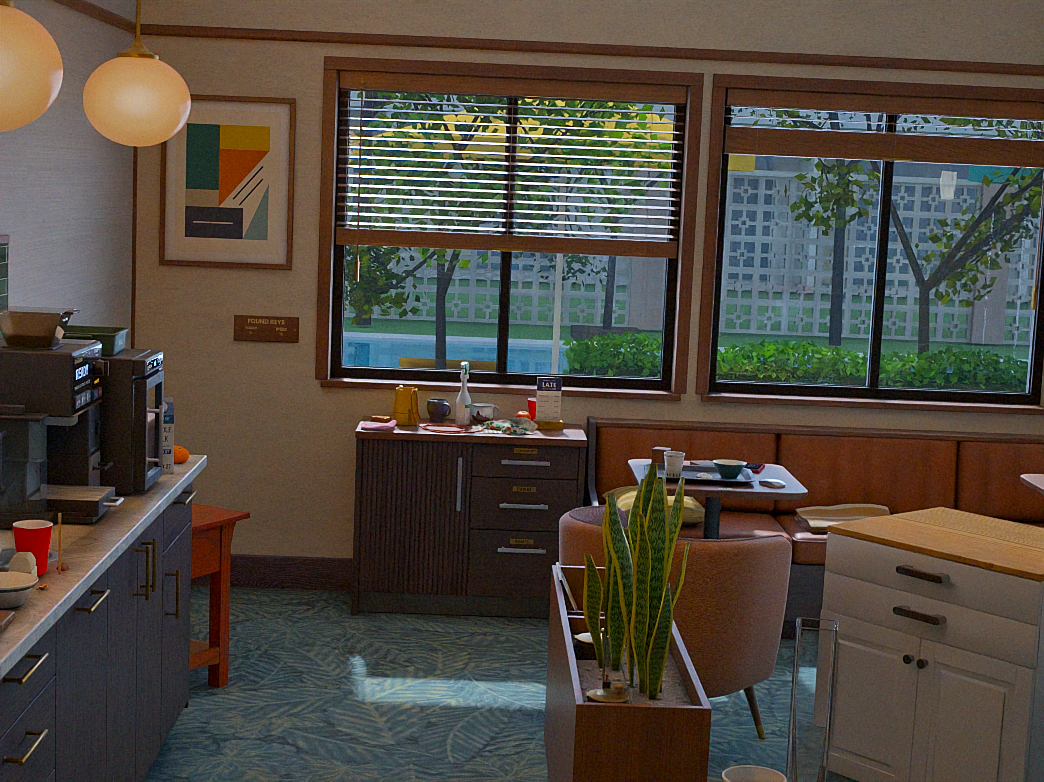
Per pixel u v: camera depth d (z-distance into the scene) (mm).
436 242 7102
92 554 3864
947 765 4901
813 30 7001
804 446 7081
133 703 4459
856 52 7017
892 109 7058
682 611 5078
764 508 7079
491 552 6830
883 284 7253
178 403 7145
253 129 6986
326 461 7192
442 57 6981
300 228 7060
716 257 7216
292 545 7237
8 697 3228
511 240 7109
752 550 5131
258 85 6978
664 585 3827
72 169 5965
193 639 5908
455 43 6953
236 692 5780
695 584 5061
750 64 7013
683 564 3790
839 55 7006
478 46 6957
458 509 6760
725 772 2322
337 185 7139
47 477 4350
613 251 7125
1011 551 4929
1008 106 7068
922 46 7020
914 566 4959
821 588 6701
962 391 7325
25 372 4130
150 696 4698
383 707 5688
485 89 7009
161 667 4855
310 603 7014
